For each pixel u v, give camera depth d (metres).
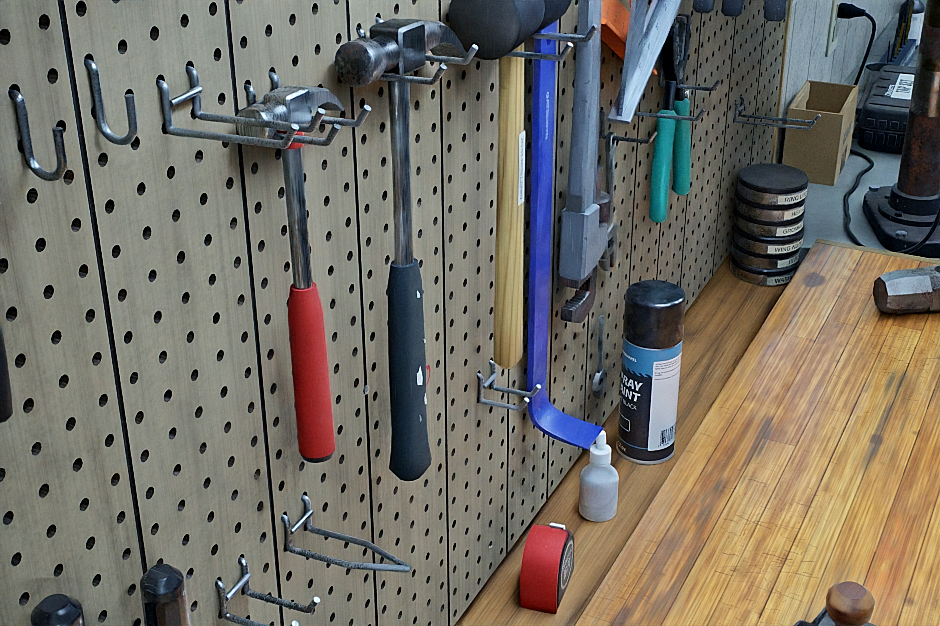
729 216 1.923
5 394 0.619
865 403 1.565
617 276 1.501
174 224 0.748
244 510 0.878
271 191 0.830
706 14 1.605
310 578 0.982
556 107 1.230
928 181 1.968
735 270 1.925
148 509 0.781
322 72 0.855
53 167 0.652
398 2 0.925
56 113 0.647
